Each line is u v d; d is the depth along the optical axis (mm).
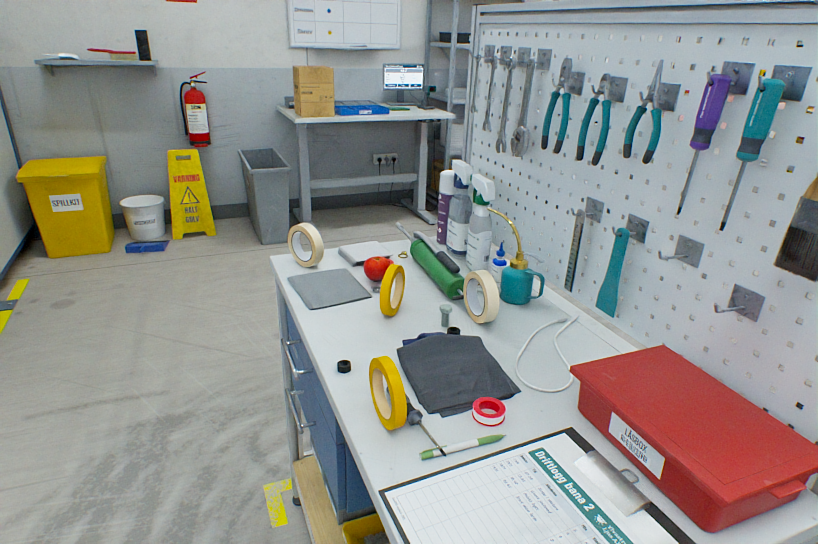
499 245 1404
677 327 906
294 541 1627
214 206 4246
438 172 4647
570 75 1064
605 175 1014
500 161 1345
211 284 3219
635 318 992
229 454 1949
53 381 2311
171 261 3512
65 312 2859
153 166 3961
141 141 3865
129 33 3583
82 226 3480
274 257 1403
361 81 4301
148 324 2771
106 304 2953
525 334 1081
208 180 4150
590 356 1014
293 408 1269
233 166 4180
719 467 650
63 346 2561
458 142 4399
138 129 3827
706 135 762
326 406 1081
